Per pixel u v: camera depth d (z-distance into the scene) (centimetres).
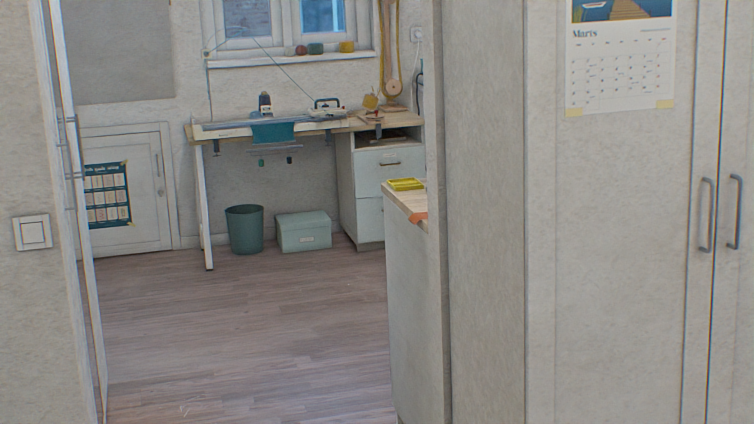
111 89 532.7
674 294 218.1
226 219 574.7
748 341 226.3
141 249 565.1
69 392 247.3
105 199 553.3
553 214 204.8
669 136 207.7
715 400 227.4
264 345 427.4
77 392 247.9
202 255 558.3
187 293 497.1
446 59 245.2
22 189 232.0
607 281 213.0
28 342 241.6
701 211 213.5
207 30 553.1
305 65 563.3
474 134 230.4
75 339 248.0
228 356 417.6
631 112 204.1
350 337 431.8
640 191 209.4
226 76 553.8
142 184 556.4
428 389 297.7
